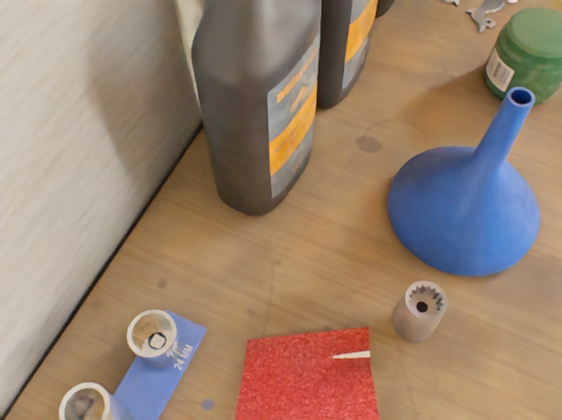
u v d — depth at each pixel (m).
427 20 0.577
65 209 0.374
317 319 0.418
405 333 0.398
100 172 0.397
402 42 0.562
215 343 0.411
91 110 0.360
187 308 0.426
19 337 0.380
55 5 0.297
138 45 0.382
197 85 0.352
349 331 0.408
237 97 0.337
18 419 0.388
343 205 0.468
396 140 0.500
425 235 0.428
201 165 0.493
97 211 0.413
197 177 0.487
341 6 0.419
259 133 0.370
